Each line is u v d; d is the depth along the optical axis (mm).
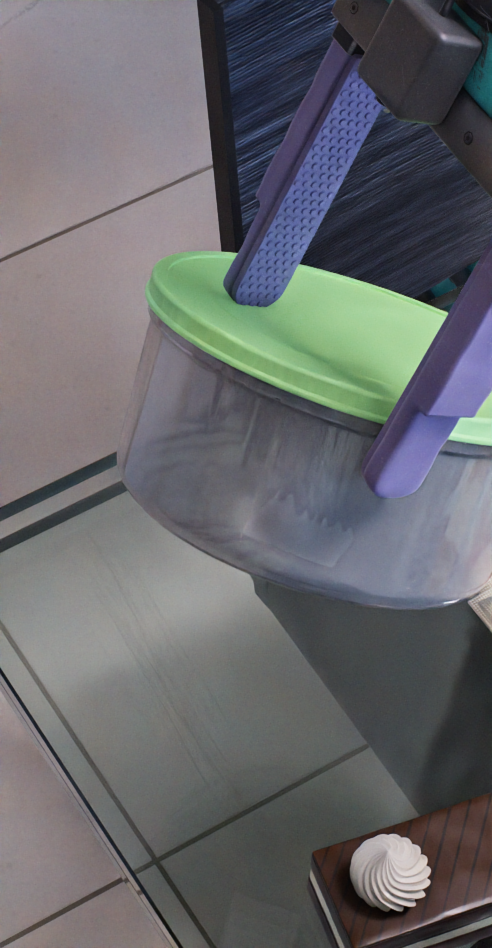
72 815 2033
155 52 2511
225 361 953
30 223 2380
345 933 1134
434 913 1137
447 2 867
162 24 2533
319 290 1070
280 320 1001
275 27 1363
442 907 1139
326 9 1391
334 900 1140
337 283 1094
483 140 870
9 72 2488
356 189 1498
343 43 945
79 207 2393
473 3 863
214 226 2387
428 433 925
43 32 2520
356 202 1504
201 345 960
